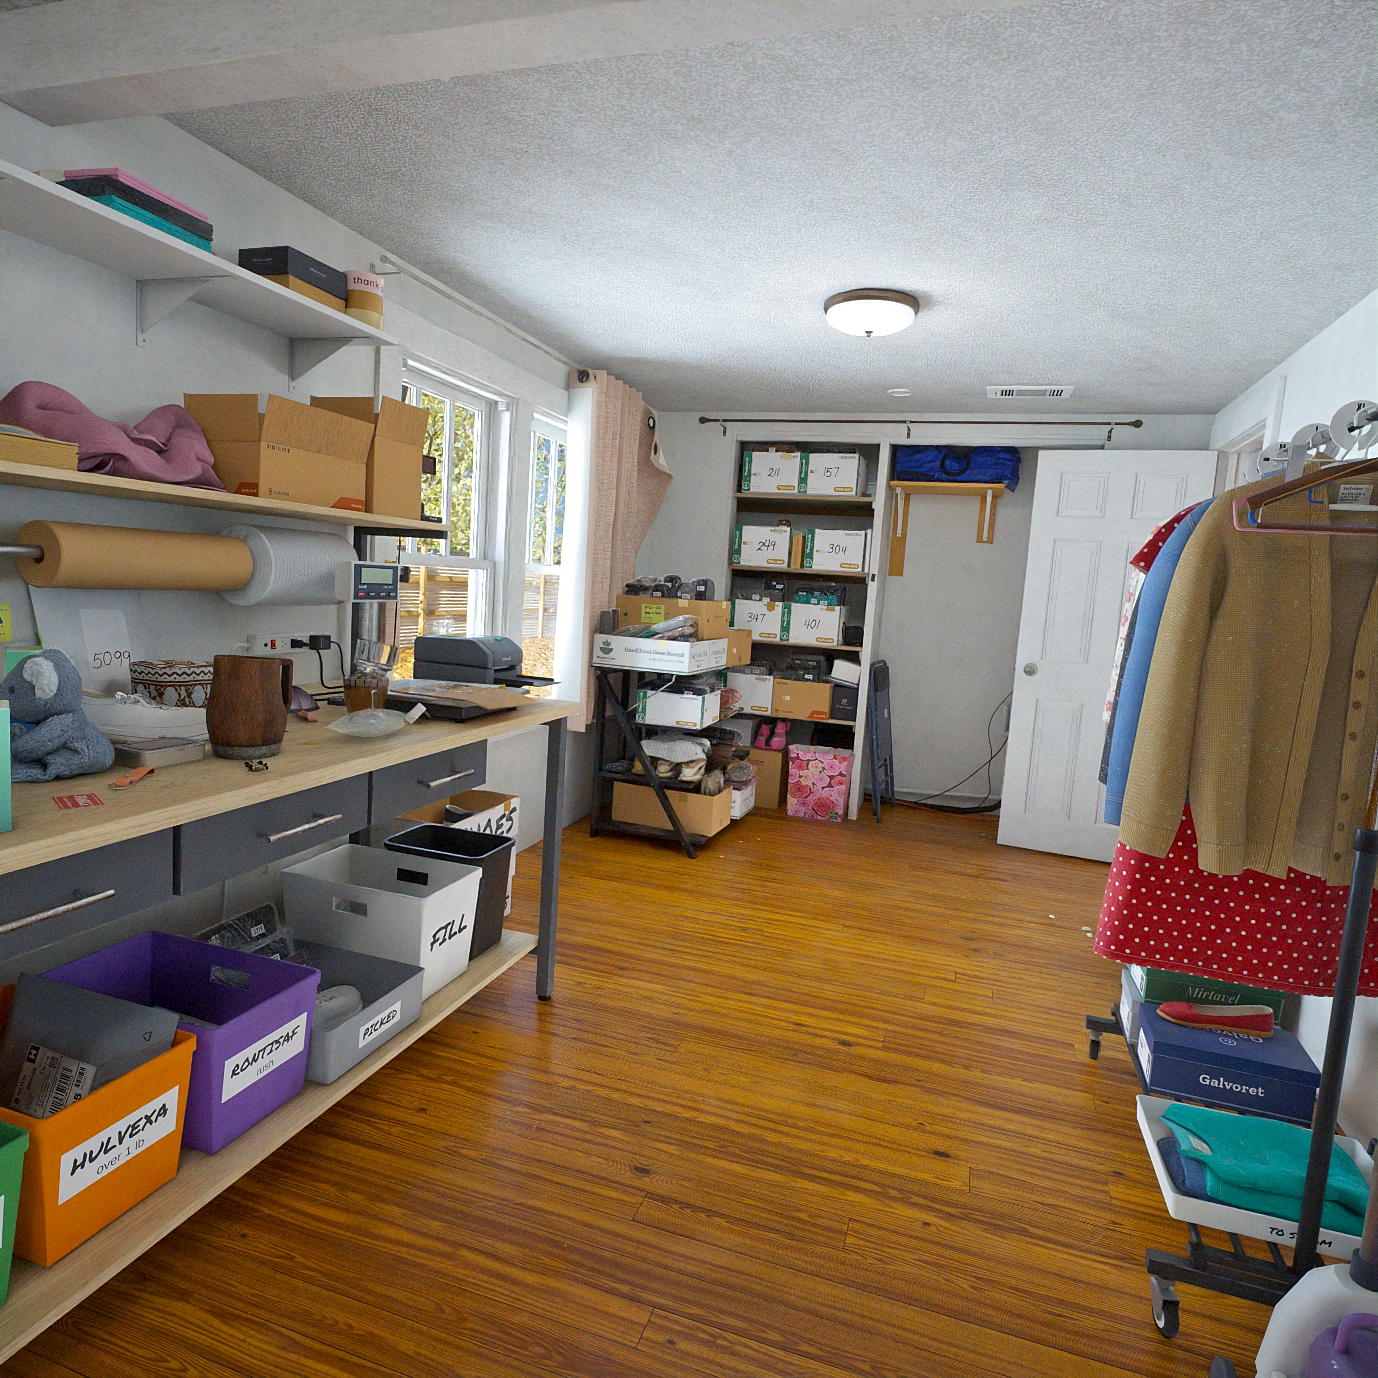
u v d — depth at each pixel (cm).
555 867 255.7
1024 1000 281.0
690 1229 172.0
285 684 167.2
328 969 217.9
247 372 227.6
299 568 212.3
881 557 498.2
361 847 245.1
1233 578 160.7
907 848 441.9
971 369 368.4
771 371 394.3
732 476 496.7
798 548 483.1
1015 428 449.0
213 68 150.6
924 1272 165.0
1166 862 189.9
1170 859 189.7
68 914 115.5
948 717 527.0
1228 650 161.1
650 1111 209.3
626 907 337.9
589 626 395.7
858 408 461.0
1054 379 375.7
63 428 159.8
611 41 135.6
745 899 355.0
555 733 251.1
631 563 447.2
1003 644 514.1
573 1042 237.9
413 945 212.4
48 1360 135.7
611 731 485.6
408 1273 156.8
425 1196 176.2
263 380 232.8
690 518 505.9
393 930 213.6
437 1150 190.3
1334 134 173.8
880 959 305.3
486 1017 248.1
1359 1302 124.7
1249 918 185.7
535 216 239.7
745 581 558.4
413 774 185.4
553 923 258.1
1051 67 158.2
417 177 220.3
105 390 191.9
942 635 524.2
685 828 418.6
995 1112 218.3
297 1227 165.9
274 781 143.5
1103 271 252.1
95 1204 136.2
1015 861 431.9
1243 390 373.3
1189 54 152.0
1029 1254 171.3
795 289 284.3
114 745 147.1
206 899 231.4
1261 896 184.5
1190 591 164.8
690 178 211.0
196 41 149.5
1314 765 164.8
